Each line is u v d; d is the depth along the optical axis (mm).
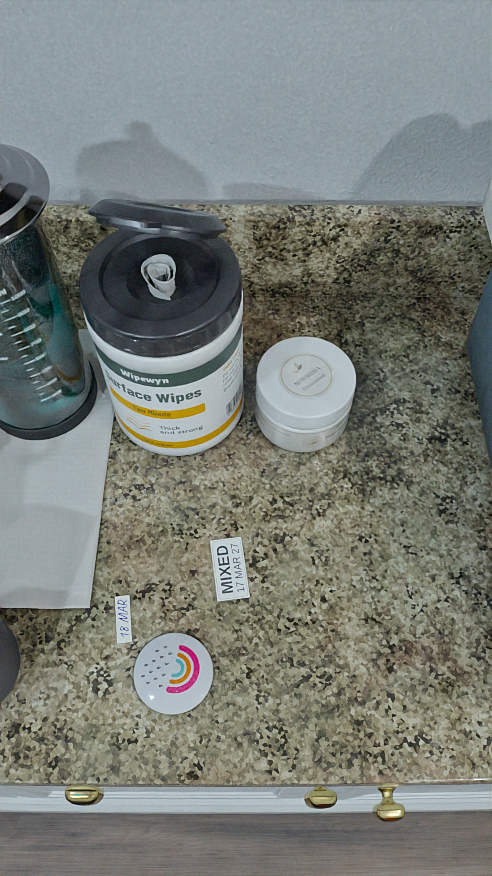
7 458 590
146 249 498
